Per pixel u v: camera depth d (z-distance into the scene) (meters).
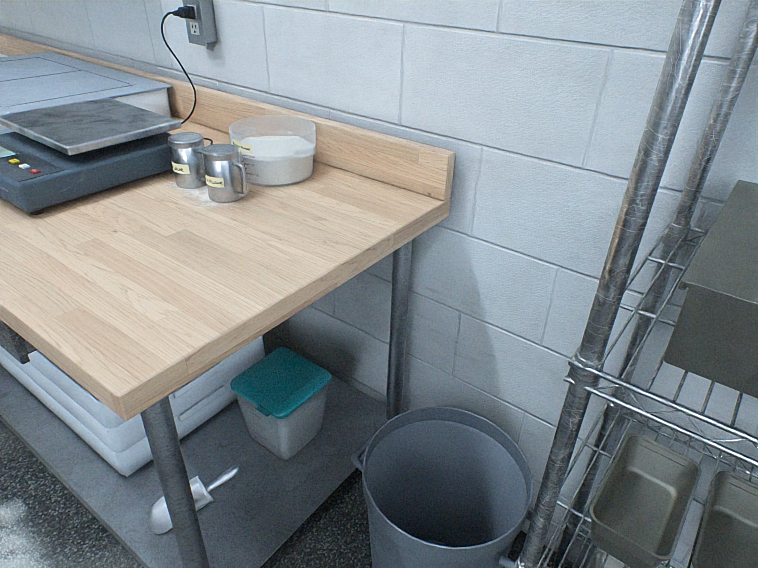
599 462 1.174
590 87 0.913
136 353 0.700
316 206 1.096
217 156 1.043
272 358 1.392
